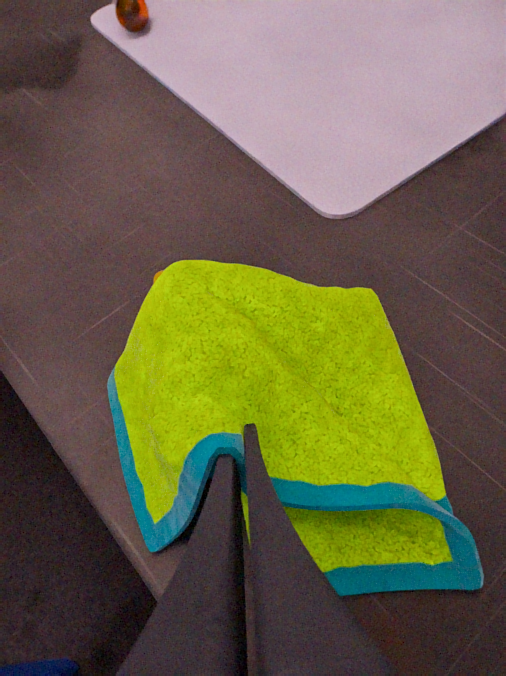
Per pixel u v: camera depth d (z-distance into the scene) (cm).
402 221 23.2
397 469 15.6
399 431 17.0
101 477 18.3
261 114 27.9
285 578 8.9
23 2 38.8
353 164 25.0
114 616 89.3
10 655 87.8
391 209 23.6
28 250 24.7
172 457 13.7
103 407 19.8
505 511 16.3
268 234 23.6
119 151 28.0
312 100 28.1
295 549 9.5
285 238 23.4
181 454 13.4
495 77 27.5
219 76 30.3
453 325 20.0
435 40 29.9
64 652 87.1
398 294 21.1
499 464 17.0
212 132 28.0
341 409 17.3
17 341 21.9
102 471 18.4
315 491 15.0
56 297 23.0
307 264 22.4
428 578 15.1
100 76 32.2
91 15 36.6
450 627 14.8
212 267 16.9
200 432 13.5
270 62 30.5
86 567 94.1
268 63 30.4
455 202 23.4
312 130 26.7
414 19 31.3
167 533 15.9
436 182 24.2
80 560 94.8
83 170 27.5
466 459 17.2
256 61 30.7
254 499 11.0
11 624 90.3
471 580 14.7
